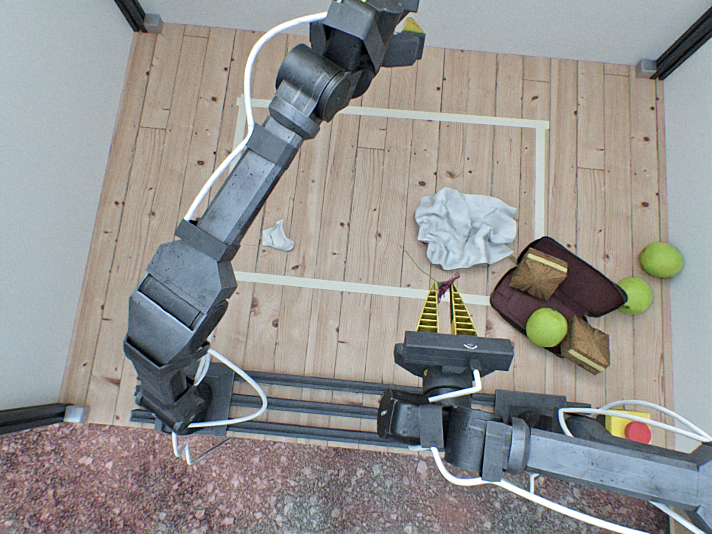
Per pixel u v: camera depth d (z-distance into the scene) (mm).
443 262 920
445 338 569
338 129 999
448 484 1624
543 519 1606
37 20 741
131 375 900
